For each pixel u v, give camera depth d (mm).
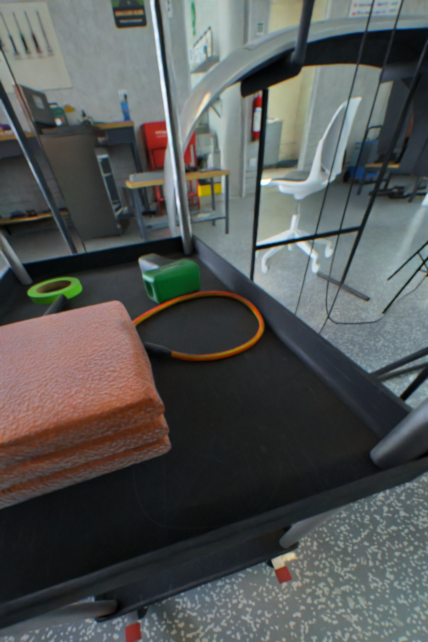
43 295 405
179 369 259
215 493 164
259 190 1013
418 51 936
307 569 557
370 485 129
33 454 143
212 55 3580
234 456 182
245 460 179
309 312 1345
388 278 1508
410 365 988
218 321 322
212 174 2216
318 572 551
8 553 150
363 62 965
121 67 2855
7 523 163
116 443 159
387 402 173
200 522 153
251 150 3740
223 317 328
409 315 1239
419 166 1263
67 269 508
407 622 485
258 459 179
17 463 146
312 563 564
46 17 2497
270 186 1555
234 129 3730
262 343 279
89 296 418
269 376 240
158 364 269
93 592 126
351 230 1260
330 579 541
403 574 536
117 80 2914
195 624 509
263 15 2869
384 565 550
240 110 3474
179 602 536
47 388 159
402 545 573
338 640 476
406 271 1599
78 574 139
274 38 688
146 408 148
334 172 1390
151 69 2926
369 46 905
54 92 2851
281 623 499
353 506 641
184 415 214
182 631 504
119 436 155
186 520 154
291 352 263
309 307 1383
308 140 3847
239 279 354
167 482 173
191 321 328
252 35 2952
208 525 151
